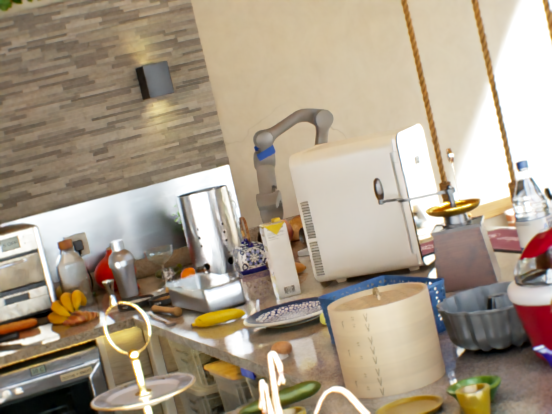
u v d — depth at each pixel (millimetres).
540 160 5626
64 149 4835
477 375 2443
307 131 5221
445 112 5450
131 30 4924
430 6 5416
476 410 2156
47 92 4810
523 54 5586
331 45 5254
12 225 4607
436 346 2492
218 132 5056
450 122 5459
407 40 5379
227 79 5094
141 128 4944
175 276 4567
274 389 1563
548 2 3940
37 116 4797
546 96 5632
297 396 2533
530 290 2335
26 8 4800
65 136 4863
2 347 4078
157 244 4993
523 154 5593
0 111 4743
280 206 4440
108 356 4078
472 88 5495
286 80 5185
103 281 4428
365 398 2472
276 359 1557
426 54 5412
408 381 2444
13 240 4474
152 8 4949
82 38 4850
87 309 4468
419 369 2451
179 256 5014
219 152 5061
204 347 3386
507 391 2288
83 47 4863
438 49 5433
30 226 4518
